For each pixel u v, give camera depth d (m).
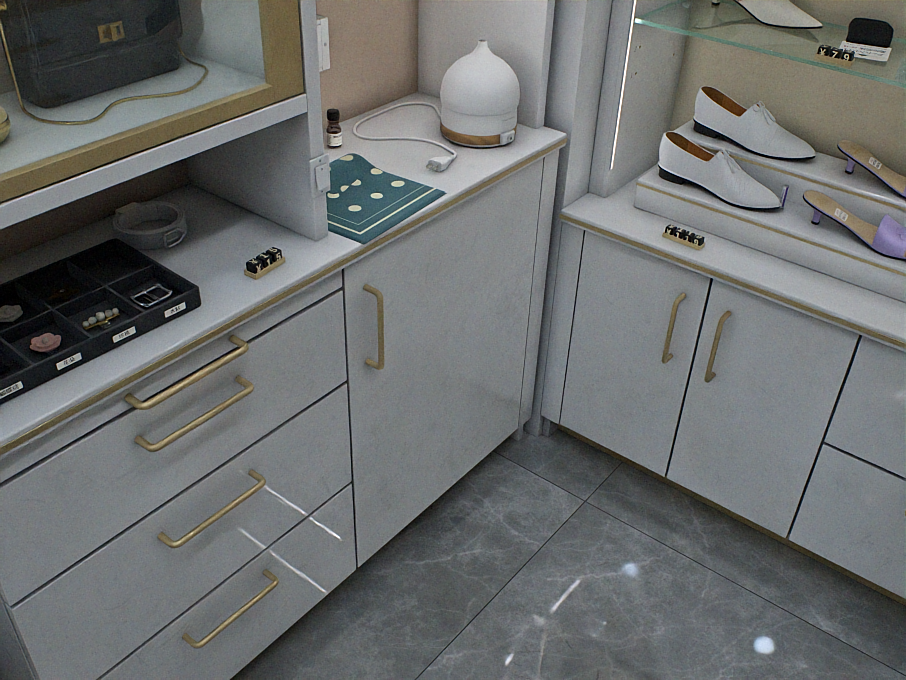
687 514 1.923
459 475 1.876
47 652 1.126
